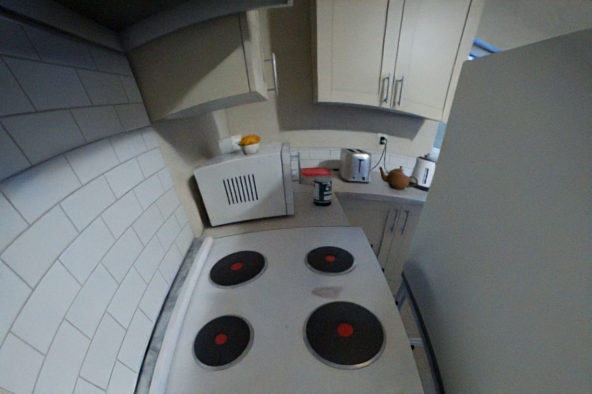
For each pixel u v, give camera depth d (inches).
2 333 4.22
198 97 8.97
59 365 8.39
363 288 20.82
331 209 29.76
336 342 17.74
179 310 19.37
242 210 26.70
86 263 9.60
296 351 17.90
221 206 25.50
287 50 13.34
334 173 41.23
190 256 24.10
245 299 20.82
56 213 5.71
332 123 31.29
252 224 28.39
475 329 16.59
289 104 26.29
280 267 22.78
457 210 15.05
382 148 36.66
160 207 16.92
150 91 6.66
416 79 13.56
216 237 27.46
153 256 17.68
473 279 15.71
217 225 29.44
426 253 23.38
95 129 5.09
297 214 29.15
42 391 7.02
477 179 10.61
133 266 14.95
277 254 23.98
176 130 14.51
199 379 17.24
